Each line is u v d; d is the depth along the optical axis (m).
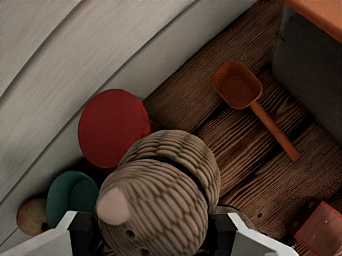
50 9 0.160
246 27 0.347
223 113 0.336
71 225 0.076
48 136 0.292
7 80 0.183
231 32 0.355
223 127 0.332
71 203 0.394
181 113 0.359
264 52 0.329
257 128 0.313
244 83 0.326
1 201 0.330
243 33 0.347
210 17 0.313
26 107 0.225
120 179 0.080
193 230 0.075
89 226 0.078
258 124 0.314
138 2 0.214
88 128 0.244
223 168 0.320
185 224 0.074
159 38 0.284
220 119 0.336
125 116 0.229
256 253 0.071
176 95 0.368
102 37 0.223
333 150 0.268
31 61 0.186
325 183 0.264
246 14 0.351
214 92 0.346
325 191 0.262
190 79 0.365
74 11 0.176
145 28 0.253
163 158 0.098
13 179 0.308
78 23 0.189
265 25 0.335
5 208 0.356
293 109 0.299
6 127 0.224
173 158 0.100
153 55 0.307
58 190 0.375
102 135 0.235
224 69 0.316
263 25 0.336
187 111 0.356
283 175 0.288
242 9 0.346
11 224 0.424
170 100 0.371
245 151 0.314
